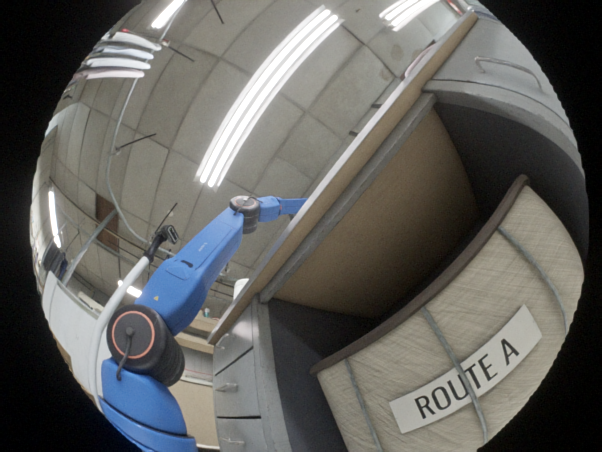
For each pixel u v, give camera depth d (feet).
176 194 6.837
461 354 0.551
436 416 0.416
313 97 6.170
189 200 7.165
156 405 0.374
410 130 1.107
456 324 0.647
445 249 2.281
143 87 4.037
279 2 3.503
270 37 4.437
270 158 7.187
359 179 1.312
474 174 1.436
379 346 0.899
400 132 1.133
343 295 2.224
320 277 1.930
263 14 3.771
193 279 1.161
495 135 0.744
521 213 0.536
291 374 1.295
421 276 2.493
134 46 2.481
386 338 0.894
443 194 1.692
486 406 0.254
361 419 0.695
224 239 1.652
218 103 5.465
